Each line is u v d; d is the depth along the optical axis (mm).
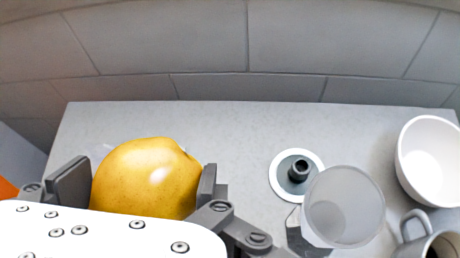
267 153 419
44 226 76
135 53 492
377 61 463
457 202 294
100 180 139
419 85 504
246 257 100
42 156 1006
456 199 308
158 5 395
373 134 420
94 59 509
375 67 477
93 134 459
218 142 434
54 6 388
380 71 485
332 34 422
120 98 630
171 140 157
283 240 357
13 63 517
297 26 416
